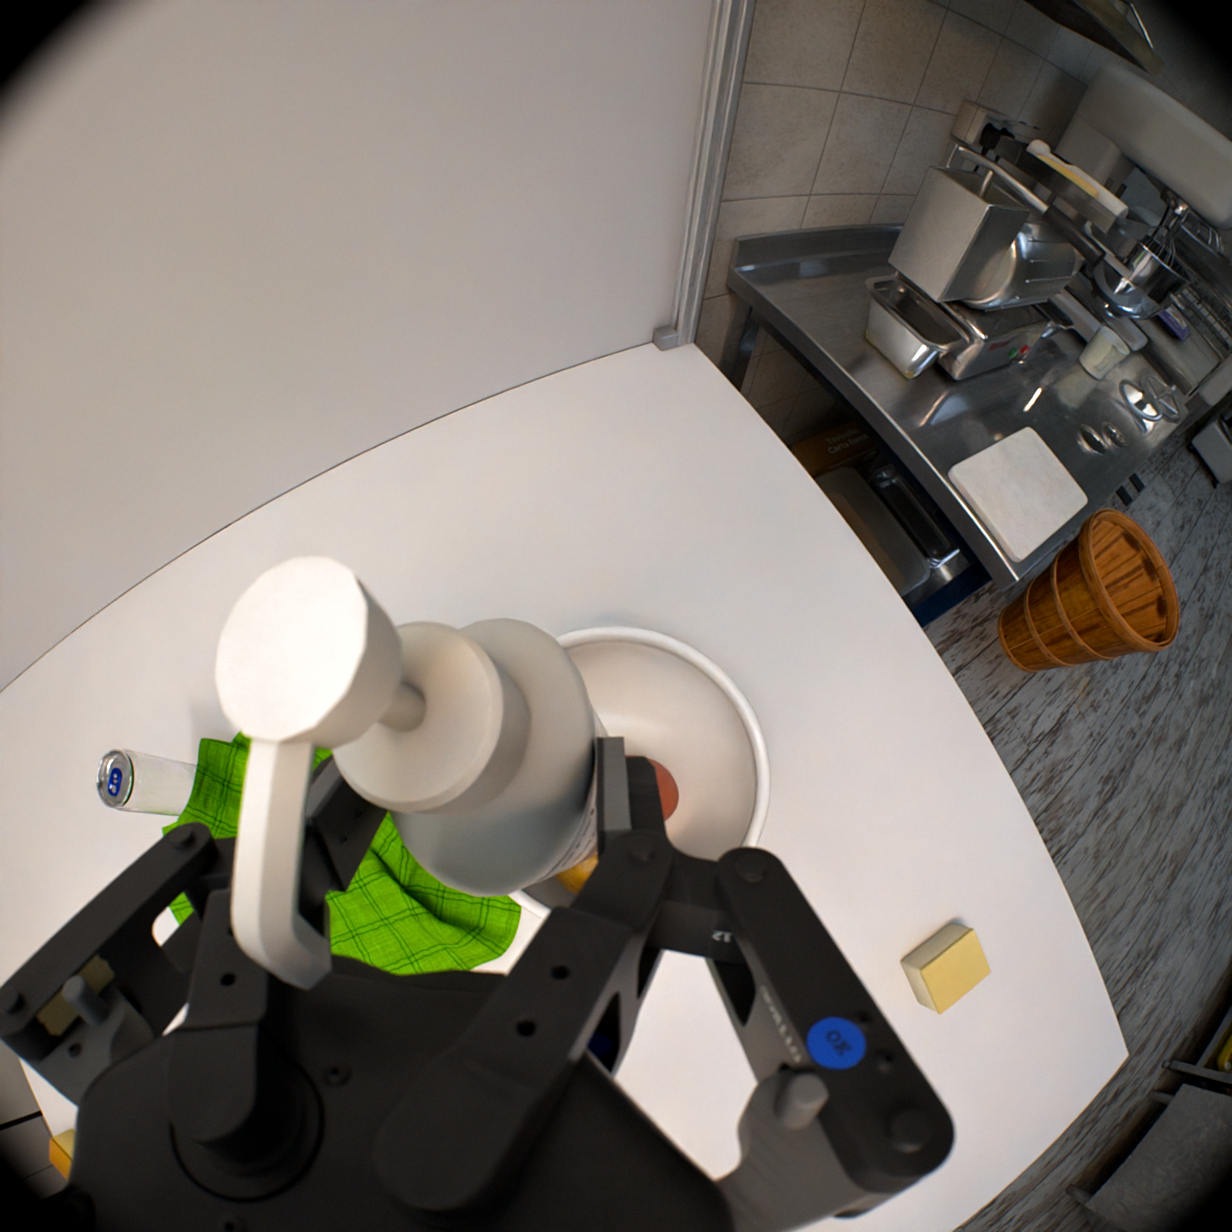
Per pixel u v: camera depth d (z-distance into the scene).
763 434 0.656
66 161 0.142
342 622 0.053
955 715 0.526
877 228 0.787
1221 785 1.293
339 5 0.174
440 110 0.300
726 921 0.076
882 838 0.475
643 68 0.330
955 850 0.470
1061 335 0.818
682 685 0.436
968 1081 0.366
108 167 0.173
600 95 0.346
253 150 0.245
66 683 0.476
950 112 0.557
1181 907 1.117
